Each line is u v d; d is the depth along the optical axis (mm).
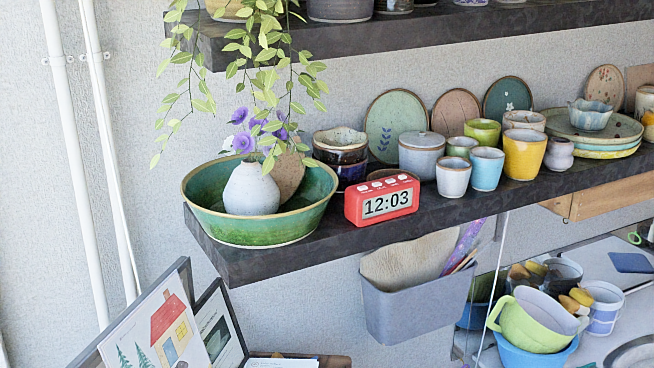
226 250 1033
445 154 1430
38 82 1004
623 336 1890
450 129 1437
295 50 851
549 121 1537
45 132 1037
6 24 952
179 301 1061
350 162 1189
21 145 1026
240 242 1026
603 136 1437
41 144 1041
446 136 1434
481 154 1271
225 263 1004
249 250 1033
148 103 1102
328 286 1464
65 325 1180
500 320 1697
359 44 962
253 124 1035
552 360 1617
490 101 1477
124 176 1129
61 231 1111
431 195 1228
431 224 1181
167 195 1183
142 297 995
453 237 1497
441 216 1186
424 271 1496
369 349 1611
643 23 1659
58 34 953
